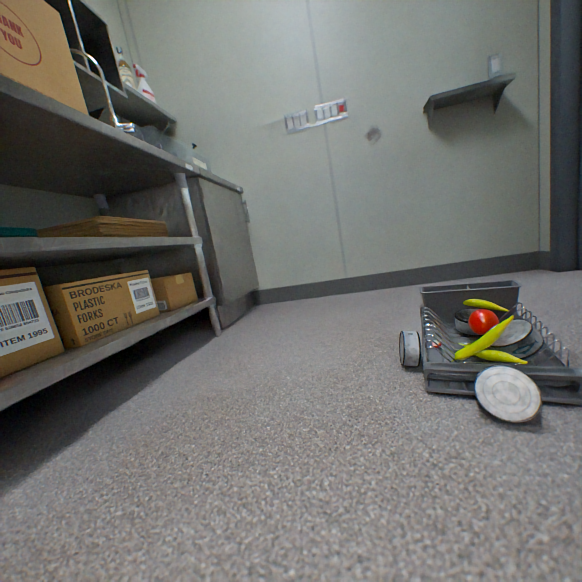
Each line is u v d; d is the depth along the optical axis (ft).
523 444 1.465
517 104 4.796
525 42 4.595
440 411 1.829
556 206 4.649
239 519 1.323
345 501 1.321
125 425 2.325
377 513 1.238
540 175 4.938
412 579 0.986
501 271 5.421
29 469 1.968
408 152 5.278
